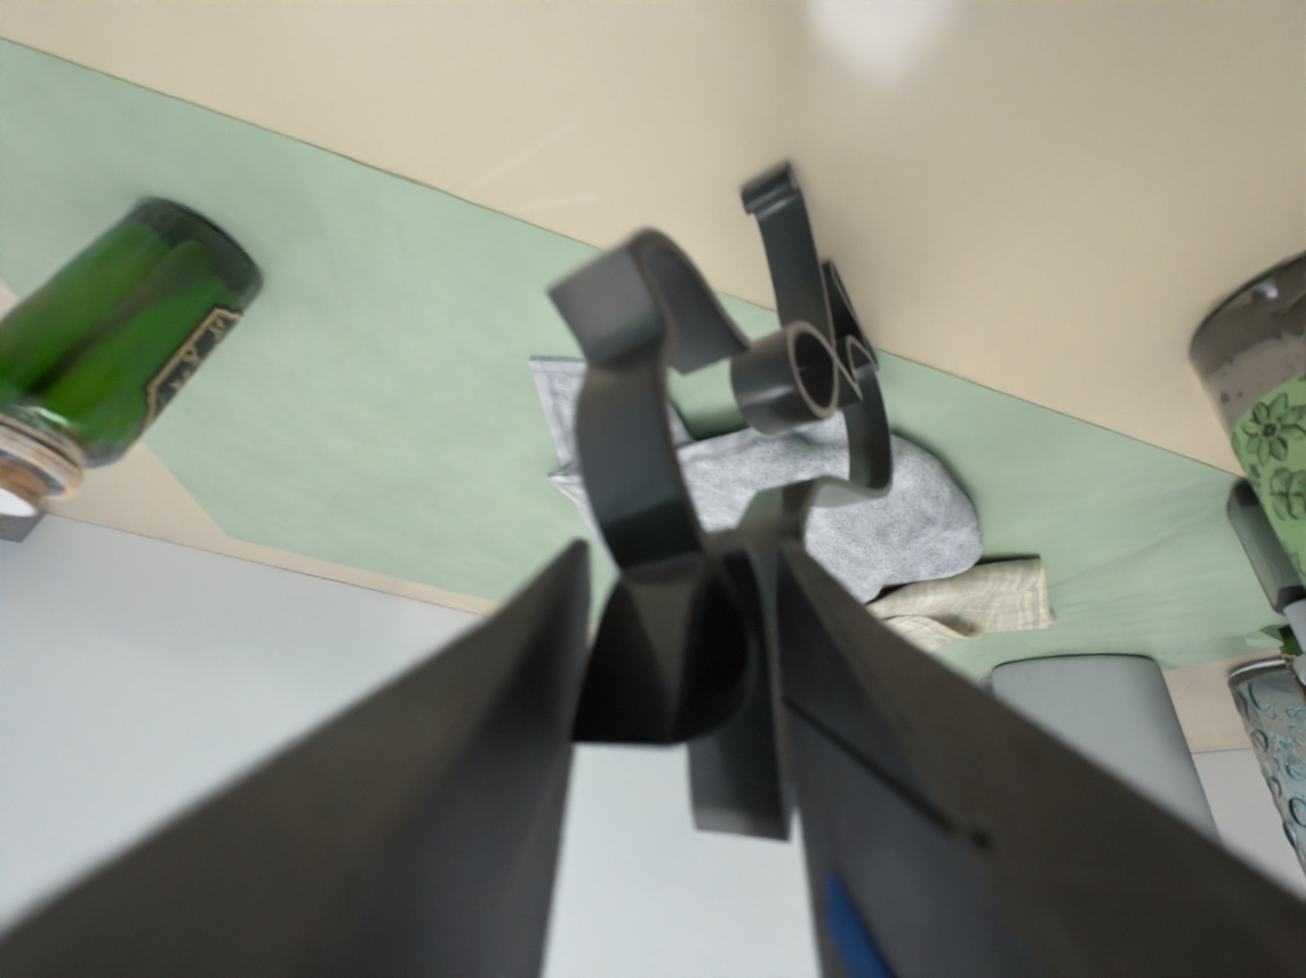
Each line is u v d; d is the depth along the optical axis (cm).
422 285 24.0
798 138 17.3
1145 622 40.5
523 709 5.8
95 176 22.0
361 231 22.3
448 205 20.8
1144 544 31.9
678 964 51.9
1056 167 16.9
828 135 17.1
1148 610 39.0
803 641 7.2
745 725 8.9
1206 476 27.0
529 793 6.0
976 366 23.6
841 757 5.8
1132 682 44.2
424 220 21.4
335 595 59.1
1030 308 21.0
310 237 22.9
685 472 28.7
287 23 16.7
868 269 20.6
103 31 17.6
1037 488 29.6
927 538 28.1
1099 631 42.9
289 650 55.5
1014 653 49.0
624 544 8.6
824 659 6.3
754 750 8.7
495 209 20.8
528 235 21.4
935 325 22.2
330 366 29.7
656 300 8.4
